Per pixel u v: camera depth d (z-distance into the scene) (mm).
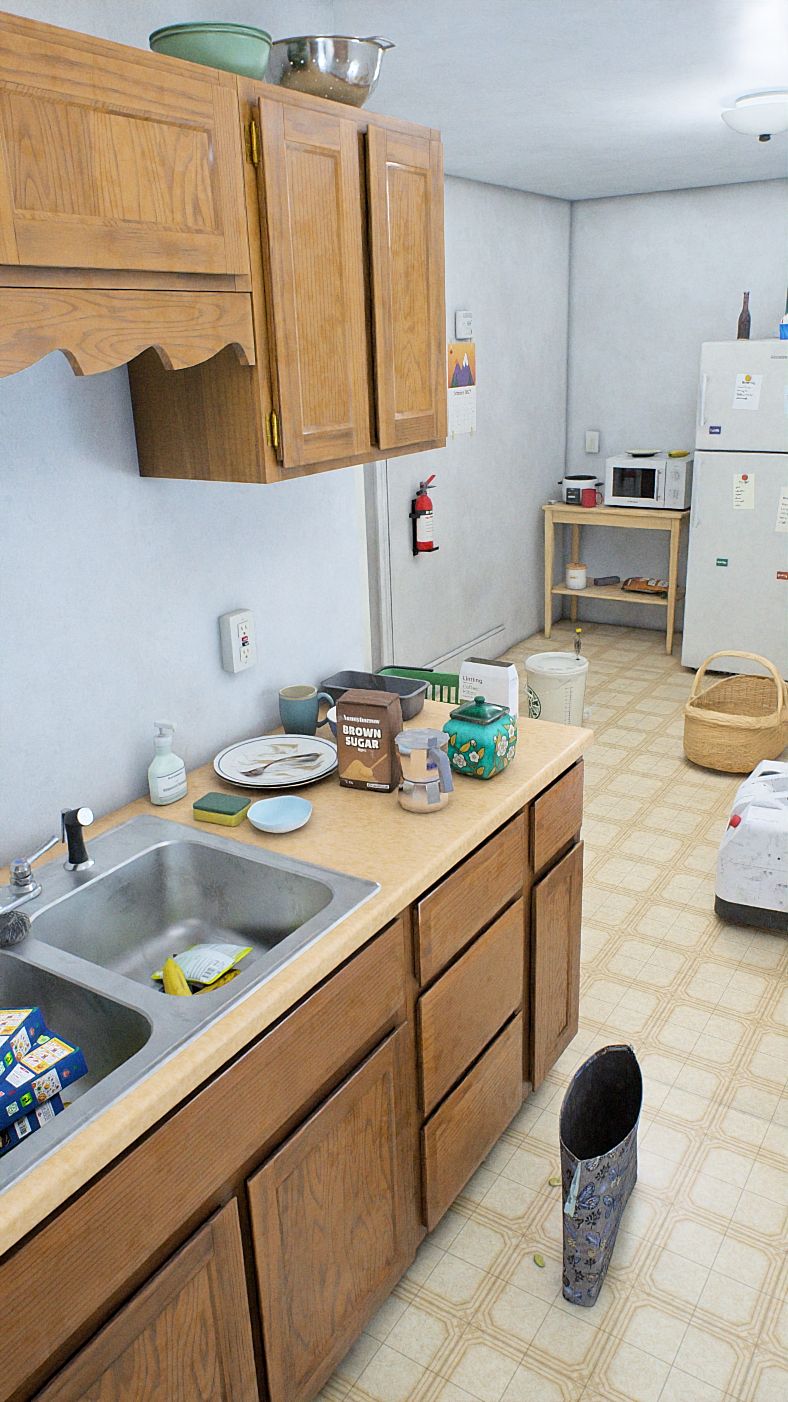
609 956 3035
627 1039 2678
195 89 1448
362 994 1610
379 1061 1687
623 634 6213
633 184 5231
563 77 2959
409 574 4953
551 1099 2479
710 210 5426
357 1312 1760
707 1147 2317
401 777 1933
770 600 5108
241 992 1402
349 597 2530
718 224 5425
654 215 5586
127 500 1883
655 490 5631
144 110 1380
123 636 1925
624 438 6042
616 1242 2085
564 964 2385
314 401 1790
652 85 3098
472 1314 1943
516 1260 2053
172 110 1419
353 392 1870
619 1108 2207
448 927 1826
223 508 2102
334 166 1738
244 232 1573
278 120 1598
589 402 6093
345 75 1831
